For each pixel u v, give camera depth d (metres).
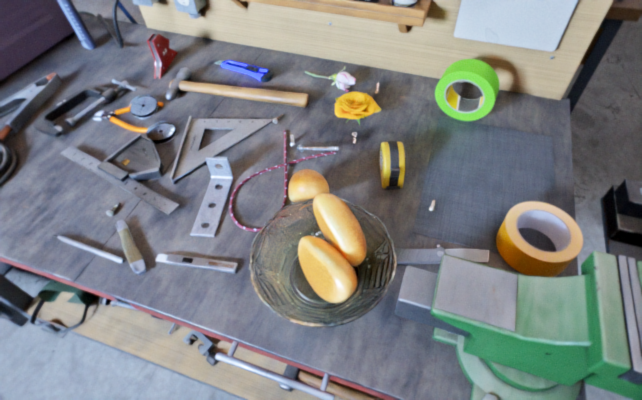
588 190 1.889
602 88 2.385
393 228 0.696
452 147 0.819
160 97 0.947
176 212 0.727
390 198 0.739
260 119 0.880
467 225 0.695
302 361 0.556
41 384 1.385
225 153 0.822
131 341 1.253
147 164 0.788
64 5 0.995
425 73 0.972
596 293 0.421
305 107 0.912
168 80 0.991
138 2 1.036
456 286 0.481
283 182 0.769
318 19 0.959
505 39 0.832
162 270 0.651
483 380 0.521
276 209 0.727
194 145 0.823
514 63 0.882
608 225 0.690
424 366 0.549
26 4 0.993
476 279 0.486
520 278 0.488
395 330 0.582
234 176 0.781
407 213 0.716
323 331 0.583
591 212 1.807
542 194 0.736
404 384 0.535
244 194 0.751
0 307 1.219
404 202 0.732
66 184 0.776
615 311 0.405
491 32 0.831
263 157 0.813
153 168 0.781
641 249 0.666
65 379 1.393
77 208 0.737
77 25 1.033
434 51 0.923
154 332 1.270
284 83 0.973
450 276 0.490
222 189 0.752
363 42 0.965
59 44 1.108
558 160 0.792
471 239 0.677
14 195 0.760
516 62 0.879
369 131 0.857
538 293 0.469
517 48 0.856
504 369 0.507
